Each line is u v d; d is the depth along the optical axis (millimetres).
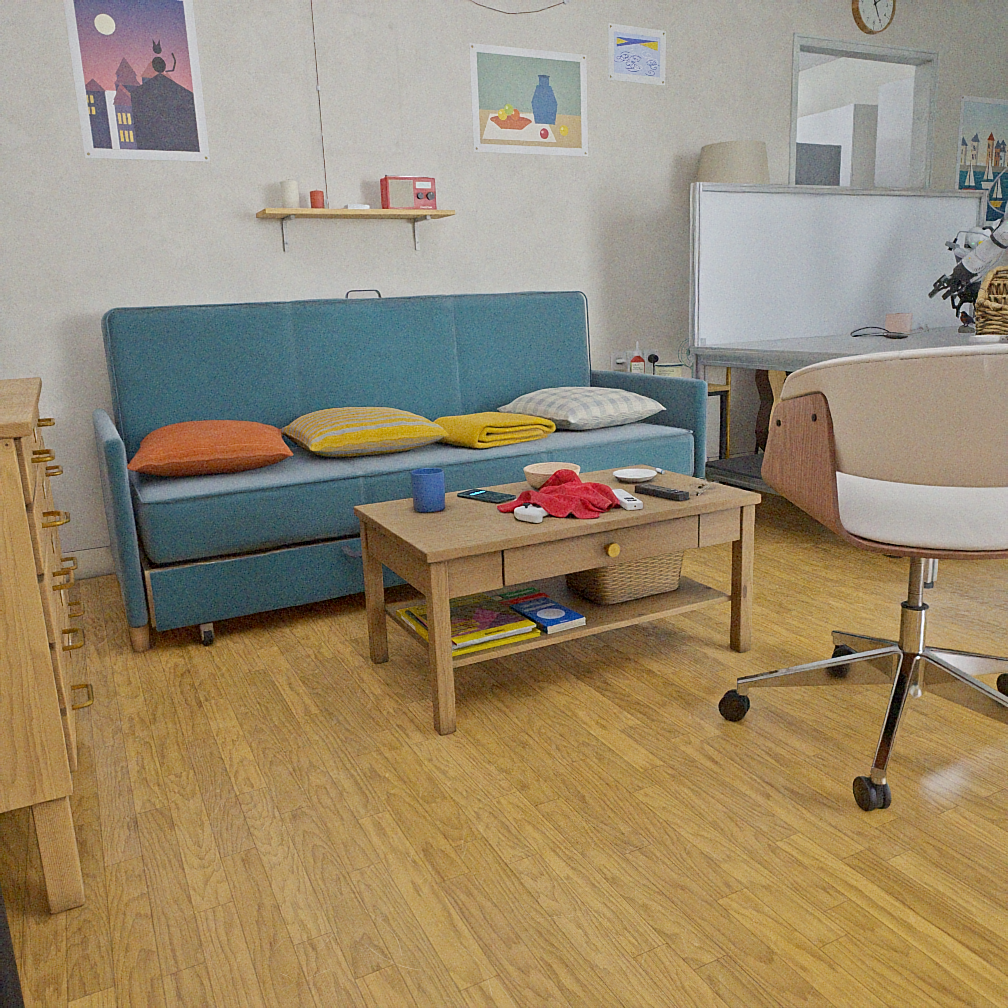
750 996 1152
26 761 1293
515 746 1819
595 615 2129
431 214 3267
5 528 1224
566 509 2016
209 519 2363
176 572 2351
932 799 1574
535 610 2126
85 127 2852
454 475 2673
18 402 1469
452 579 1823
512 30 3454
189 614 2386
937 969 1185
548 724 1907
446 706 1864
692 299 3419
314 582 2531
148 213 2984
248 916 1342
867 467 1492
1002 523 1492
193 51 2954
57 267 2890
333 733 1905
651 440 3001
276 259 3204
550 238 3698
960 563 2878
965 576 2750
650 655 2247
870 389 1431
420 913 1333
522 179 3590
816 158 5410
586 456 2882
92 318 2965
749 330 3594
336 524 2528
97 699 2121
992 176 4878
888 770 1673
